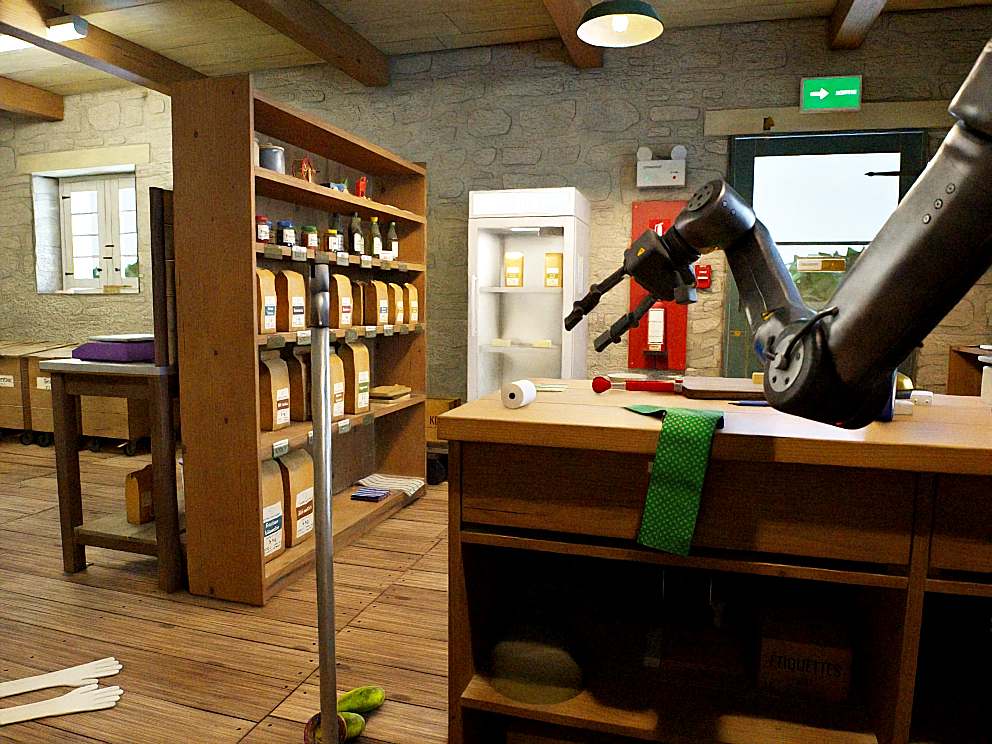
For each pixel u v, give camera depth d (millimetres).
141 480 2722
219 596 2492
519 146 4345
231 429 2401
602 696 1177
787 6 3671
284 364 2791
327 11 3786
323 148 3108
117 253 5657
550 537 1117
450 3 3719
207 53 4480
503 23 3995
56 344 5300
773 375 726
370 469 3922
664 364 4188
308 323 2979
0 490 3831
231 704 1836
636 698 1171
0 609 2354
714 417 999
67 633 2202
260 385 2702
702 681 1225
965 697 1159
